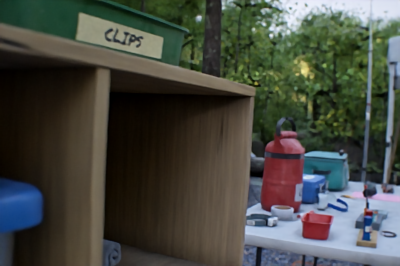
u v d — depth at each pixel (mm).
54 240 393
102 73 372
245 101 730
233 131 741
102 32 498
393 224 1743
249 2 11634
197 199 774
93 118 367
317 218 1629
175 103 796
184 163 787
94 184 371
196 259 776
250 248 3699
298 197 1938
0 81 433
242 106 732
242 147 733
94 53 357
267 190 1956
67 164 383
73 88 379
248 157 733
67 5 444
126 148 851
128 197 849
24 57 310
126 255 789
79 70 376
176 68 485
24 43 287
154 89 671
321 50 13069
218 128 754
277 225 1698
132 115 843
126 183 851
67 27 450
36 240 406
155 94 817
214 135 758
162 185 810
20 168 416
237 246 737
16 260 423
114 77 471
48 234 397
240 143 734
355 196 2421
